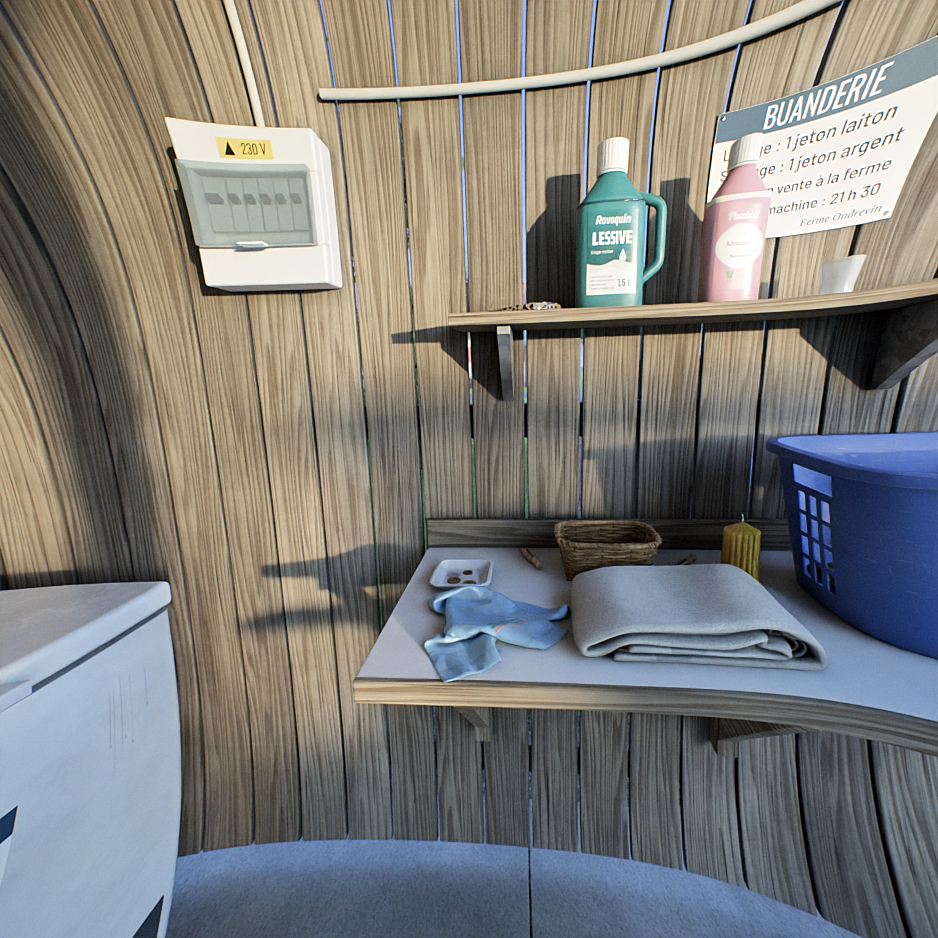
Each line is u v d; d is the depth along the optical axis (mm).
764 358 1067
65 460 1251
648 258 1044
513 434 1144
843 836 1267
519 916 1292
